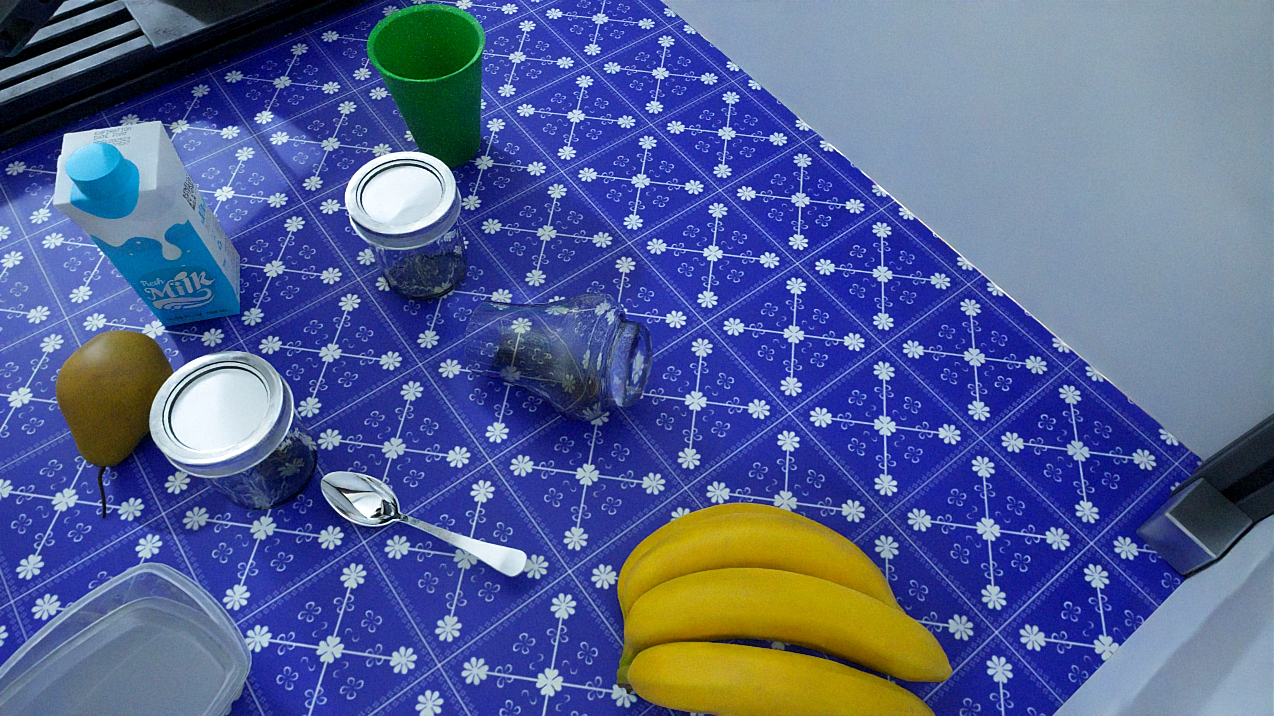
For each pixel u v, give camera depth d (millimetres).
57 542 521
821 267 644
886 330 616
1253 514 506
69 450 552
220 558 518
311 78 738
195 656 394
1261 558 432
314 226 653
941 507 546
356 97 727
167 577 461
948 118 592
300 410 571
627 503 542
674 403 580
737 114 727
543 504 540
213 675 406
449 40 649
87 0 724
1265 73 414
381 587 511
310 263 635
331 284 625
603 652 494
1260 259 464
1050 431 576
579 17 789
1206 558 501
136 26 708
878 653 426
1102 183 519
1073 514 545
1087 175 525
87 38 699
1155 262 518
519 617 503
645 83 745
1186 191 478
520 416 573
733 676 403
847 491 550
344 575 514
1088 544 535
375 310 614
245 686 480
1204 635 391
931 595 516
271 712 473
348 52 757
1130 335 562
